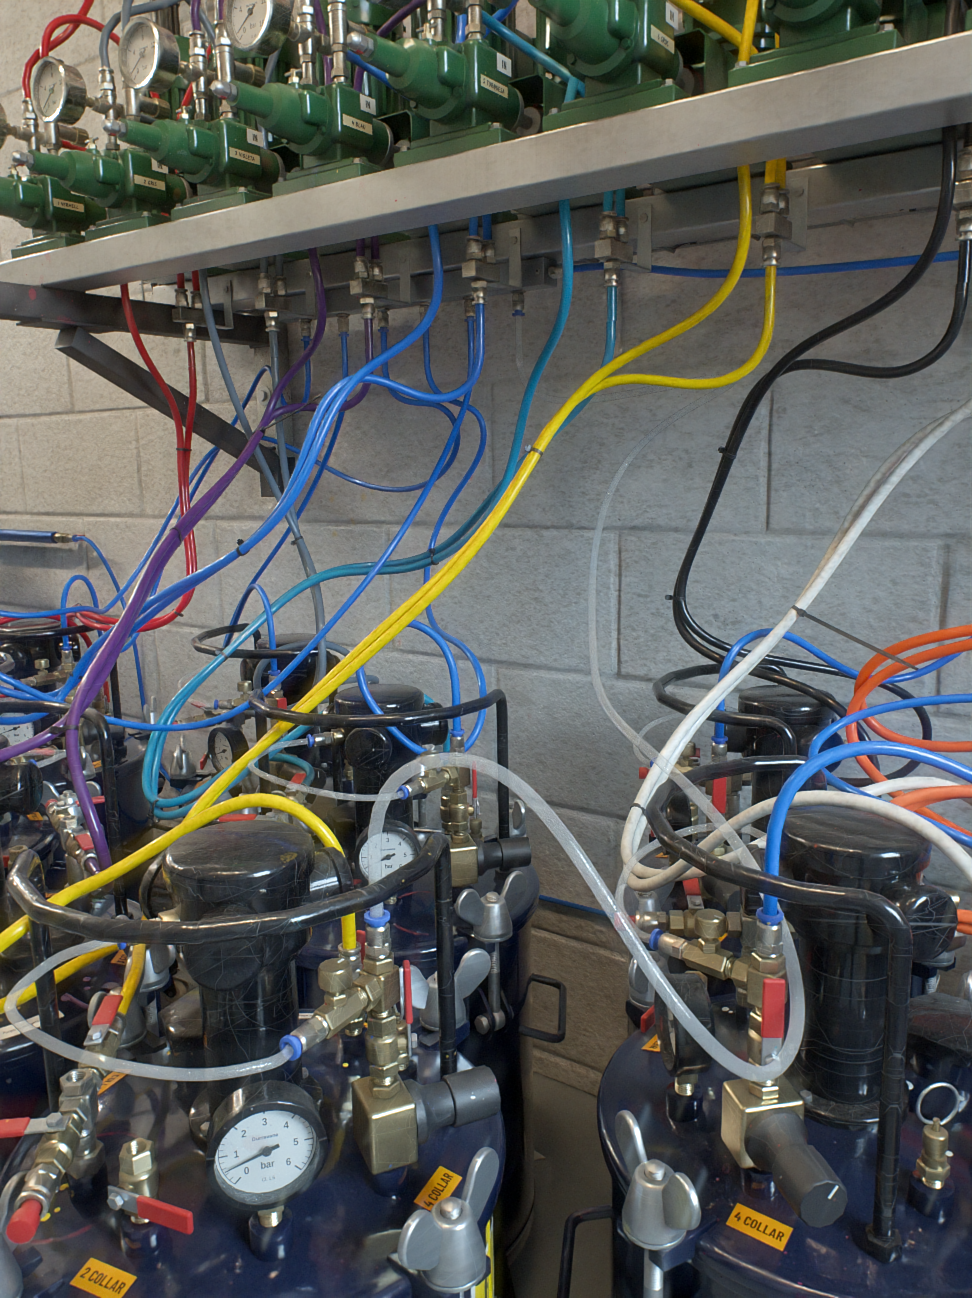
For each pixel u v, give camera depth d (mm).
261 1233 555
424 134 1055
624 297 1260
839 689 1183
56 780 1450
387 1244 573
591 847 1423
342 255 1280
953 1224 573
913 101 668
